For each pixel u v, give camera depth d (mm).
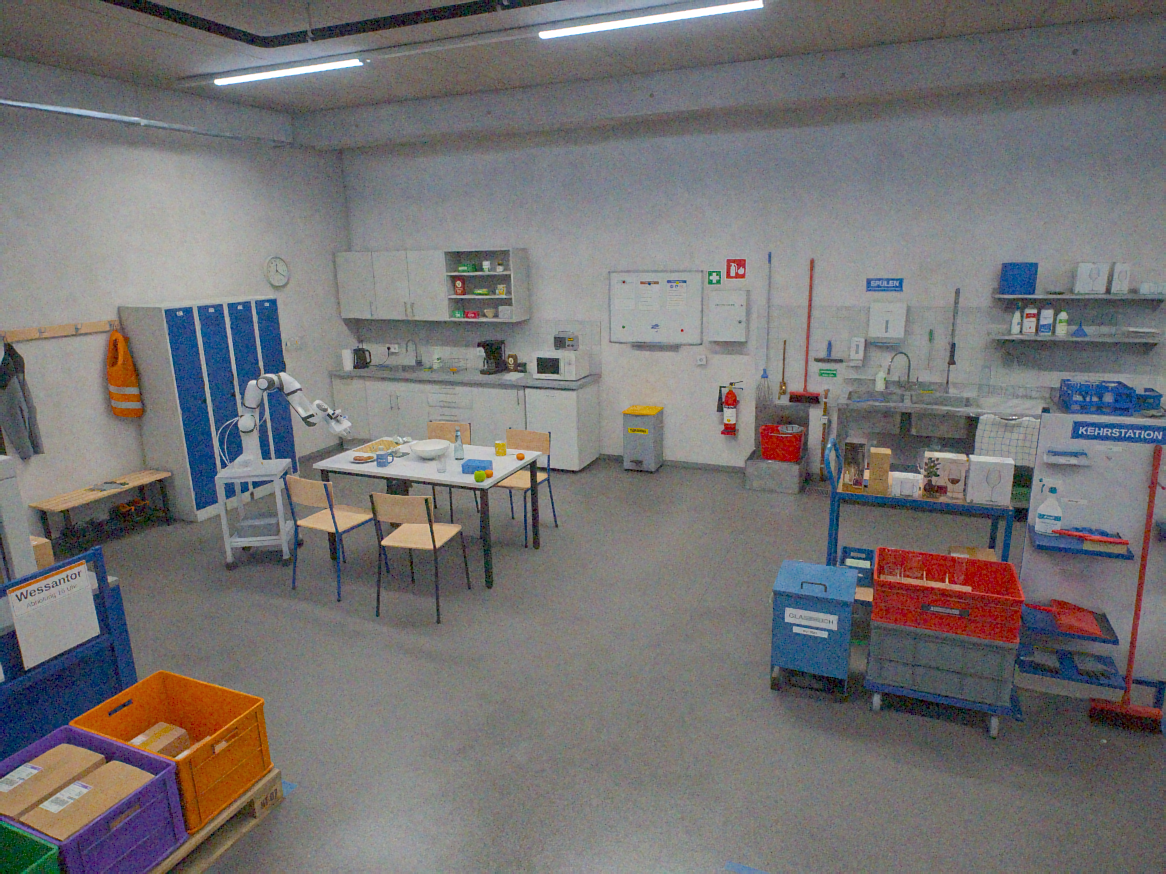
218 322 6249
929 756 3212
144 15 4285
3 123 5113
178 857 2590
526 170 7359
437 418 7783
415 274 7762
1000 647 3220
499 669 3950
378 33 4746
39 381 5456
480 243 7750
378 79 6028
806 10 4480
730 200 6666
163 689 3177
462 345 8121
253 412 5205
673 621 4409
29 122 5263
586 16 4498
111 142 5811
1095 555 3168
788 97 5642
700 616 4461
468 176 7622
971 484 3804
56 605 2975
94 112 5372
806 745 3300
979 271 6037
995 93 5713
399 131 7013
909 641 3369
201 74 5723
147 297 6187
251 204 7093
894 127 6031
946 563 3592
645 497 6577
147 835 2508
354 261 8026
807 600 3525
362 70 5715
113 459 6022
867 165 6172
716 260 6841
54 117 5413
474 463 4892
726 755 3248
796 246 6540
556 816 2923
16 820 2423
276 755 3315
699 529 5814
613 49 5273
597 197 7141
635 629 4328
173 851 2611
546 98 6381
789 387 6848
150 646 4265
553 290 7552
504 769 3193
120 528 6111
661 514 6156
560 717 3536
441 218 7860
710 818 2894
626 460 7307
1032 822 2838
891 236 6227
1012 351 6074
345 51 5159
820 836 2795
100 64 5348
